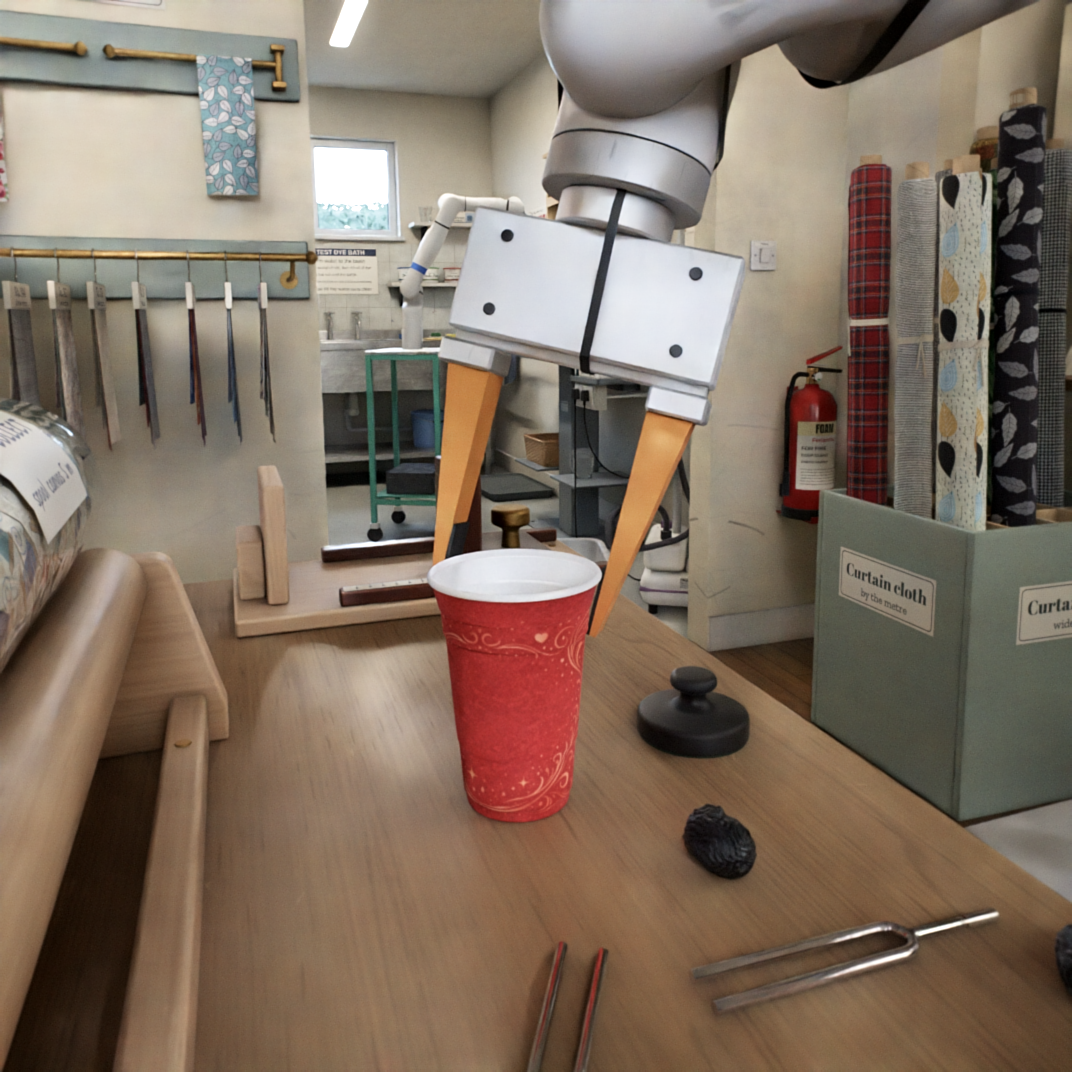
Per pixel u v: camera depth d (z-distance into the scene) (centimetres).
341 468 606.4
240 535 69.3
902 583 193.2
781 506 271.0
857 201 207.6
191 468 222.2
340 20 430.0
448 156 602.2
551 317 41.3
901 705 195.8
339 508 493.3
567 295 41.2
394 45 487.9
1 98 199.7
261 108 216.2
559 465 428.4
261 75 213.4
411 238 601.8
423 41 481.3
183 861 32.6
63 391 190.6
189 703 46.0
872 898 34.7
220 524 226.2
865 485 211.3
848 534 209.3
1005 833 54.5
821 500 218.2
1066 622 184.2
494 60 517.4
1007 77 224.3
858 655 208.4
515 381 587.8
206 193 214.9
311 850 38.2
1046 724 186.3
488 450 575.8
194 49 208.3
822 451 259.6
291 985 30.6
